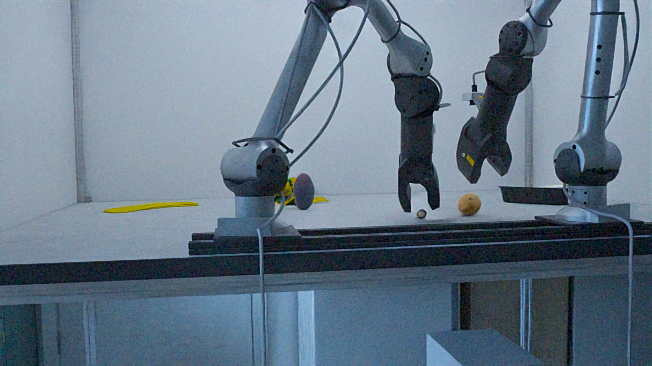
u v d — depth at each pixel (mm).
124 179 2007
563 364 2436
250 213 995
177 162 2029
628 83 1646
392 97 2122
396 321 2300
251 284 981
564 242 1038
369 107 2112
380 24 1180
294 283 989
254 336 2841
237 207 1008
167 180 2027
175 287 964
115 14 1976
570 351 2464
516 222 1134
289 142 2079
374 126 2118
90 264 927
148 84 2002
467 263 1014
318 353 2268
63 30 1846
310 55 1061
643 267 1073
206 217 1490
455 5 2138
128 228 1307
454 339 1803
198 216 1514
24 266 913
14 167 1389
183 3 2005
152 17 1993
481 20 2154
